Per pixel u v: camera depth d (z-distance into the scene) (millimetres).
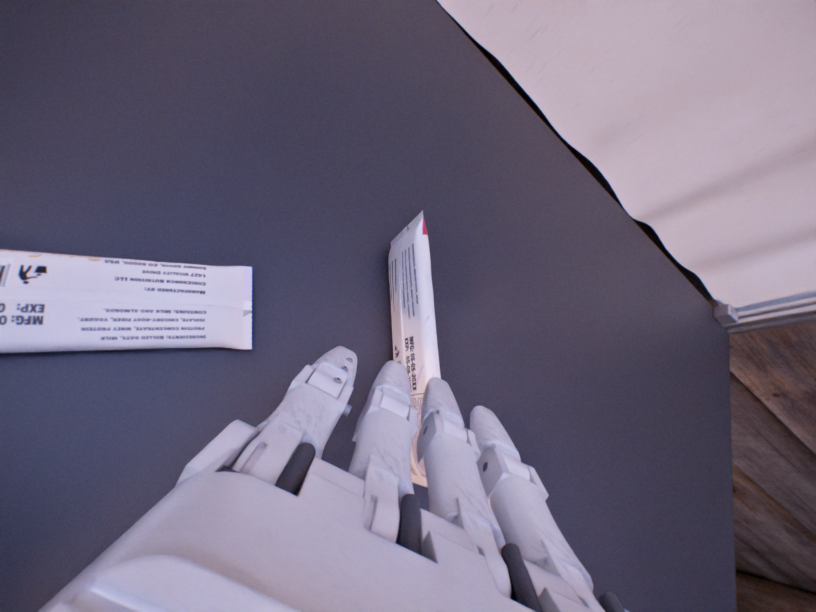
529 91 385
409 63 304
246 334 174
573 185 381
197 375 165
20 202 152
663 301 404
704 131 345
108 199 168
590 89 355
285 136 224
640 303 378
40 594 125
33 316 133
